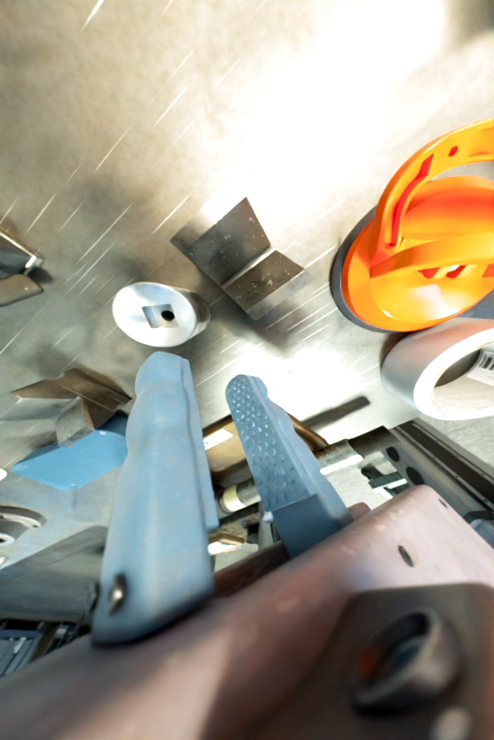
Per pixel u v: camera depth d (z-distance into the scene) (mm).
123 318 114
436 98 104
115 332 163
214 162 113
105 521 337
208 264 103
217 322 163
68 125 103
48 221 124
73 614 4285
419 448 536
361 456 186
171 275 143
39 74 95
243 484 230
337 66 97
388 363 183
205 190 119
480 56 98
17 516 363
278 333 170
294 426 217
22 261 124
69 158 110
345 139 111
